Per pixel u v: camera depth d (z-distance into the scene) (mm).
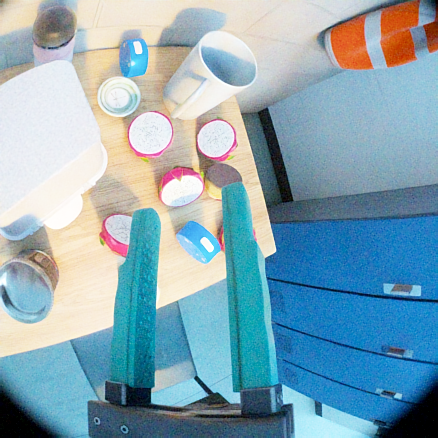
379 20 483
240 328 88
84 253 460
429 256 598
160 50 583
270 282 1329
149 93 562
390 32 484
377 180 1140
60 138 284
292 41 730
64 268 435
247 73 490
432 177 874
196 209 597
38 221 399
